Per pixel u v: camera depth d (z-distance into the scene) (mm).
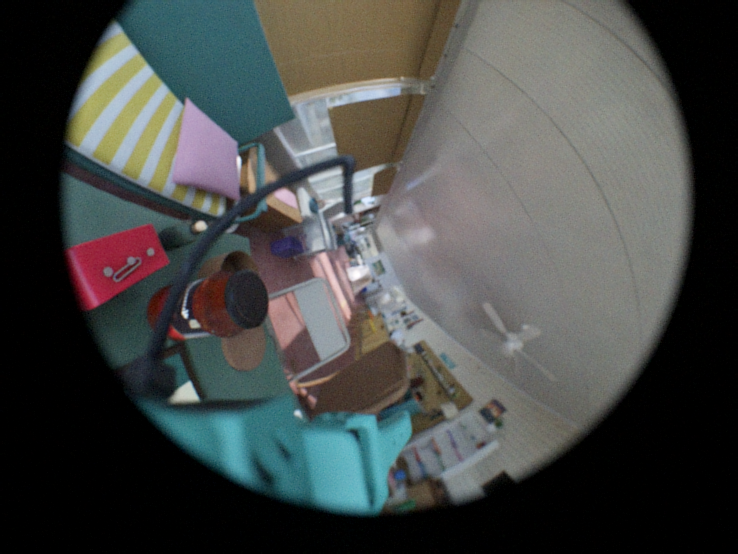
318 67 758
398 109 1345
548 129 692
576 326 640
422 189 2643
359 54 773
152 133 225
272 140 1224
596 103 364
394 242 6303
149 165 221
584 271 625
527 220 1071
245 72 484
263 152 798
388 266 10200
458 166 1665
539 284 1044
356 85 1067
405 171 2963
